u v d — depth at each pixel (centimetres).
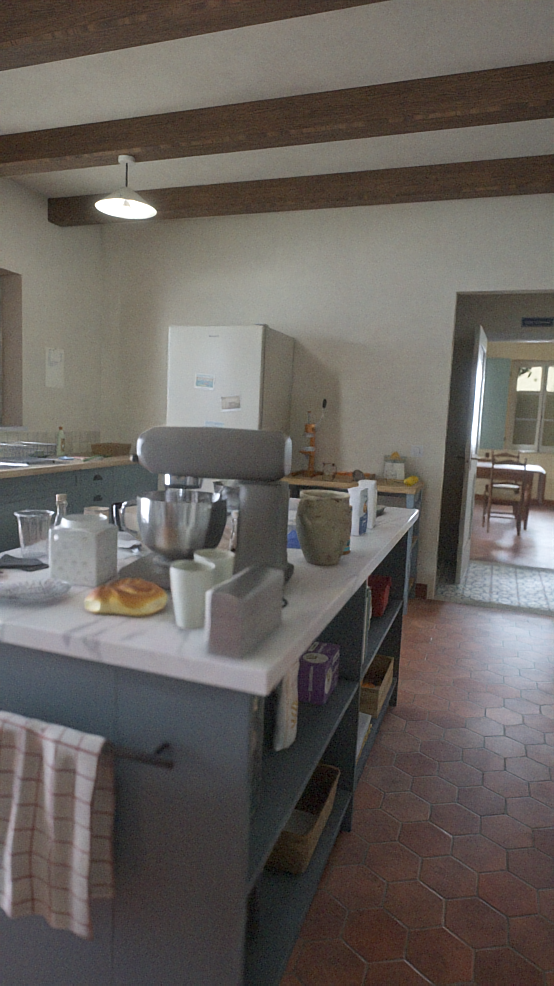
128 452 511.1
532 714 278.5
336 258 450.6
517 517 761.9
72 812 103.9
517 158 346.3
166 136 313.8
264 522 132.9
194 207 413.4
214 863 102.7
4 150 347.7
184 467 135.1
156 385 510.7
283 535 137.5
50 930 116.6
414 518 258.1
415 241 431.0
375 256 441.1
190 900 105.1
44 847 106.5
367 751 215.6
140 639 104.6
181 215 425.3
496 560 589.2
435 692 296.7
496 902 168.2
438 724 265.5
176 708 102.3
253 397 409.2
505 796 216.3
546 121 304.3
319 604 128.5
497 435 1014.0
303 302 462.1
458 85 266.0
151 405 514.1
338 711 168.3
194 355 420.7
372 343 447.8
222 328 411.9
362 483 218.1
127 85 287.9
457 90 266.3
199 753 101.7
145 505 134.7
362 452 458.0
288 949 134.4
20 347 439.6
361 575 157.9
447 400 434.1
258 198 398.2
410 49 250.1
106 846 106.1
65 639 106.2
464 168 355.8
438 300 429.6
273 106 293.9
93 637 104.6
